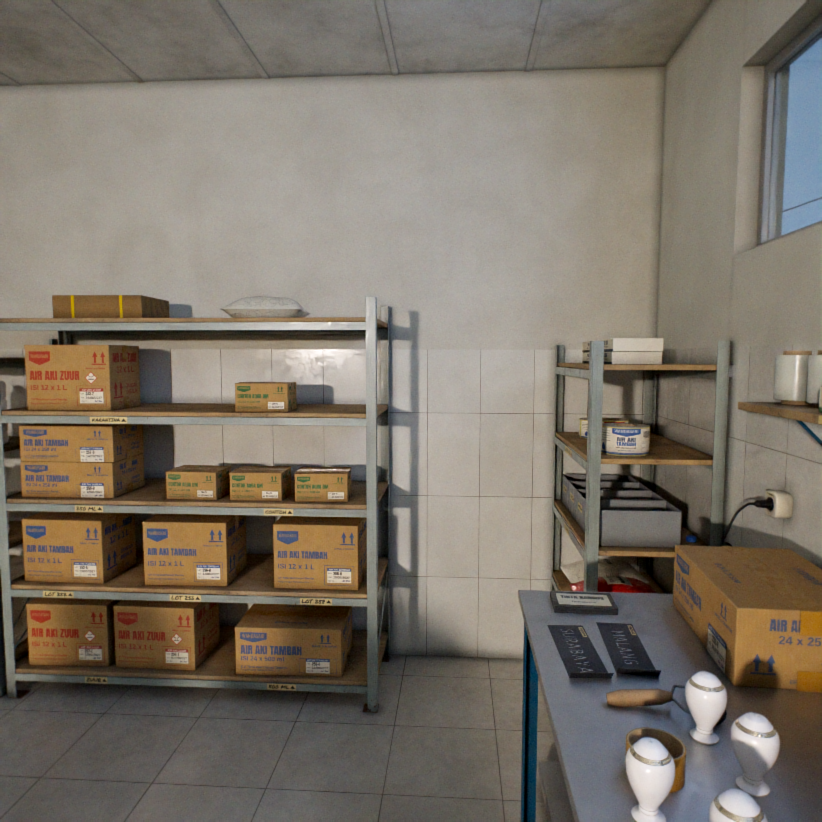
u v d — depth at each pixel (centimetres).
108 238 304.8
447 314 296.9
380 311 298.9
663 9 234.9
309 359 303.1
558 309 293.2
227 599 262.0
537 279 292.7
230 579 270.6
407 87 289.4
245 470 267.0
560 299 292.8
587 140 286.0
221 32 252.0
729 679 120.6
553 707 111.6
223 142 297.2
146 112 298.5
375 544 255.6
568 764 96.0
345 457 306.0
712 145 227.8
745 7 202.3
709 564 142.0
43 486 268.0
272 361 304.4
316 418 253.0
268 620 272.3
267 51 267.6
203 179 299.3
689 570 145.2
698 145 241.1
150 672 268.6
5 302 311.0
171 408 275.7
